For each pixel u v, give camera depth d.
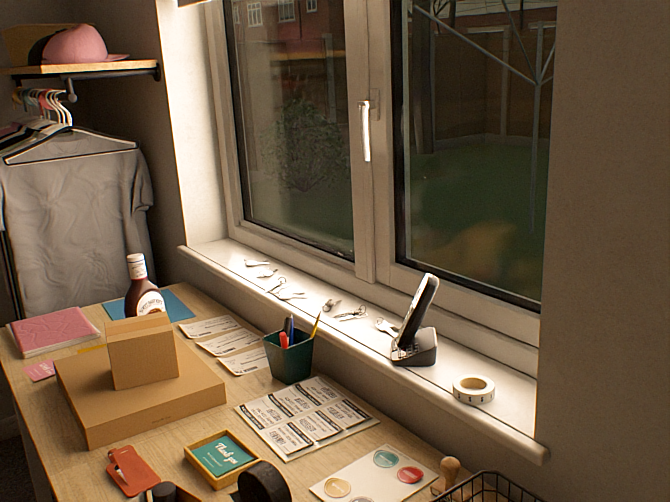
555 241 0.856
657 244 0.737
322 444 1.174
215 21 1.904
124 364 1.304
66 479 1.120
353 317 1.442
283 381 1.417
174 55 1.908
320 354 1.479
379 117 1.360
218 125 2.024
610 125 0.753
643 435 0.808
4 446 2.767
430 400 1.120
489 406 1.061
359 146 1.425
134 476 1.099
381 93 1.341
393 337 1.336
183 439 1.220
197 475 1.111
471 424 1.041
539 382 0.935
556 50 0.791
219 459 1.129
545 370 0.920
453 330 1.296
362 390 1.358
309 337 1.506
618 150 0.752
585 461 0.896
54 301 2.080
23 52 2.192
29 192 1.960
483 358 1.225
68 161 1.996
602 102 0.755
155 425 1.260
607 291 0.806
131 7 2.021
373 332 1.365
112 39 2.254
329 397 1.331
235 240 2.172
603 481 0.877
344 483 1.063
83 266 2.096
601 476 0.878
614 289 0.797
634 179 0.743
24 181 1.944
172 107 1.941
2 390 2.777
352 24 1.351
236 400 1.349
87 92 2.693
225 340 1.639
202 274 2.016
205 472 1.090
